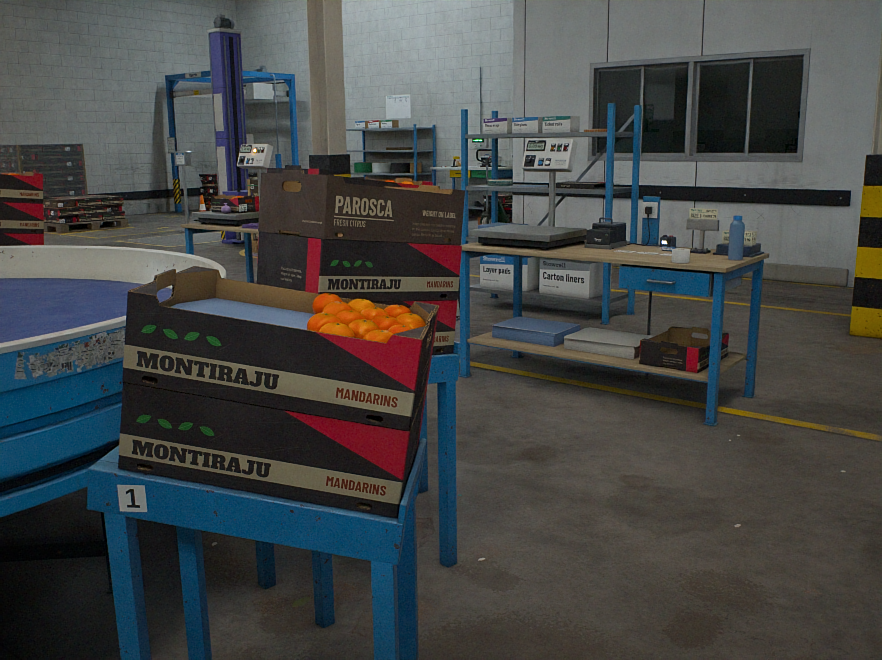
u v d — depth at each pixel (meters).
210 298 1.671
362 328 1.433
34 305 2.640
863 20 7.064
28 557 2.421
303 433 1.413
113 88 16.059
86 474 1.763
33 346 1.627
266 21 17.525
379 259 2.231
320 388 1.392
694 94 8.127
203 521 1.449
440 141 15.303
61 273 3.198
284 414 1.408
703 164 8.142
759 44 7.621
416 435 1.590
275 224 2.238
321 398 1.395
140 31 16.349
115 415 1.817
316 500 1.438
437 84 15.116
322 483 1.430
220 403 1.414
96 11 15.586
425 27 15.053
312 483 1.432
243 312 1.597
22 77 14.672
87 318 2.425
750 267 4.014
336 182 2.095
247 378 1.399
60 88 15.239
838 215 7.469
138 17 16.276
